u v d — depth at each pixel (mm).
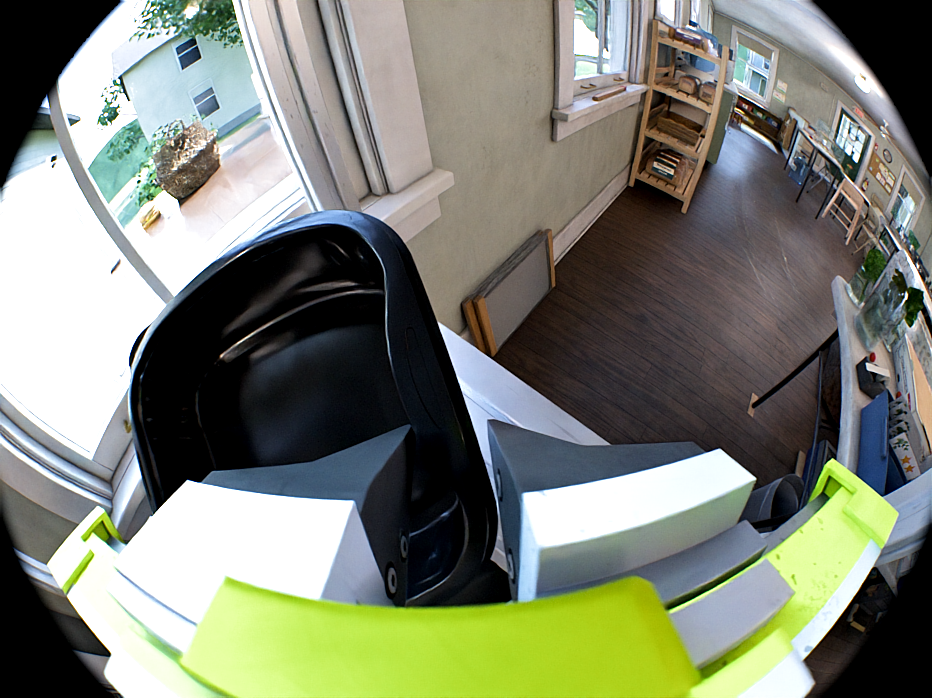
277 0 91
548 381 1198
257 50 122
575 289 1405
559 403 1151
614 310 1332
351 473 56
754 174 2118
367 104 404
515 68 577
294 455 146
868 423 230
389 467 66
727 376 1114
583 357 1234
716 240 1544
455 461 84
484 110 612
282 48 137
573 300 1375
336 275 134
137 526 334
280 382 151
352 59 327
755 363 1121
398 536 64
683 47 806
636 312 1318
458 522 109
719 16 1800
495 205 882
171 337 120
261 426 150
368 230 94
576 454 59
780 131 2756
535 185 989
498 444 73
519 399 321
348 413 144
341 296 151
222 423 155
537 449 66
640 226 1612
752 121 3243
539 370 1224
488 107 614
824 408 919
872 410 226
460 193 738
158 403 128
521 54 553
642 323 1287
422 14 330
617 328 1286
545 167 970
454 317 1059
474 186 761
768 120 2904
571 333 1293
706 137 1172
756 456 917
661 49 1125
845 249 1549
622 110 1193
